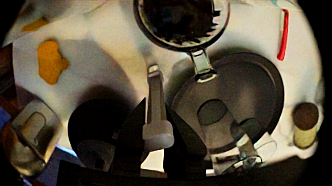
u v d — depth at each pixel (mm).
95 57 244
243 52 222
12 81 476
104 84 267
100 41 232
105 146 204
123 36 231
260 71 257
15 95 900
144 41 236
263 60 232
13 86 852
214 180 109
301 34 215
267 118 312
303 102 294
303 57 241
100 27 222
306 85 278
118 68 255
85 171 86
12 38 53
